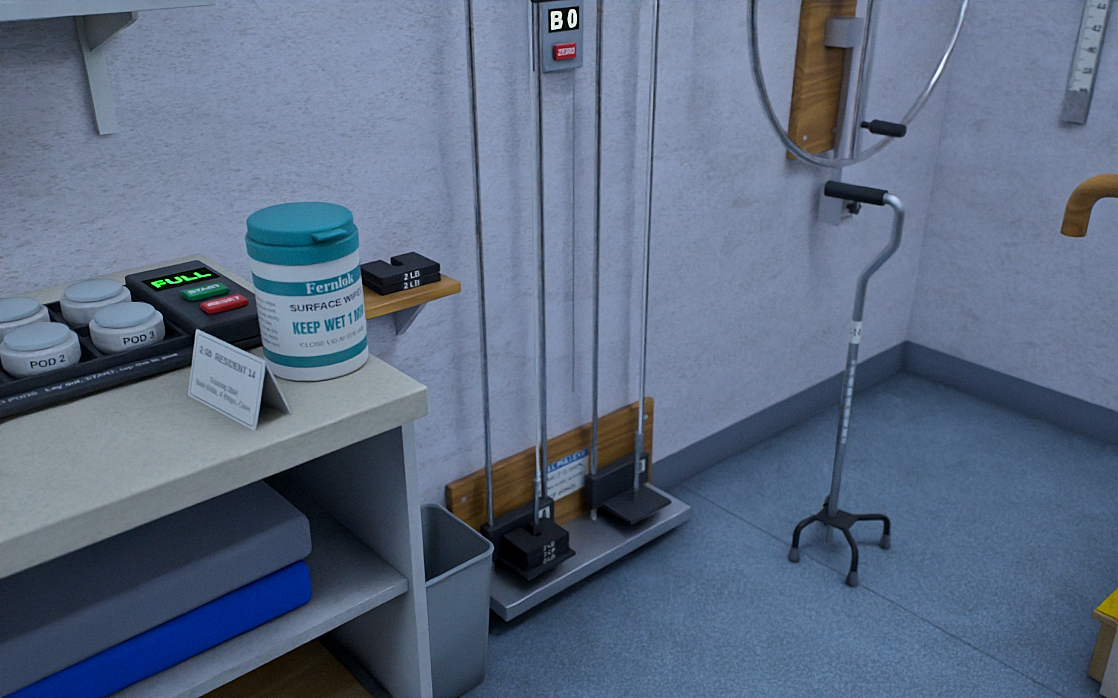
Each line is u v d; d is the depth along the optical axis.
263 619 1.226
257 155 1.599
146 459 1.026
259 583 1.214
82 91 1.407
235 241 1.620
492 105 1.865
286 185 1.646
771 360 2.755
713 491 2.612
